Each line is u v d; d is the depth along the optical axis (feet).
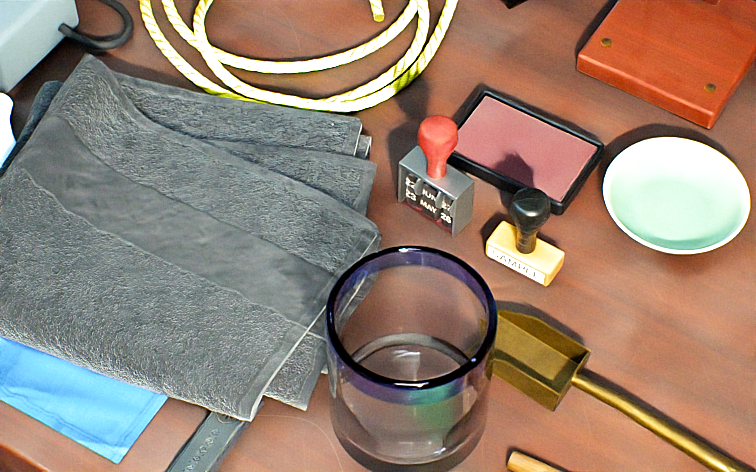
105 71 3.082
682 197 3.095
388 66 3.340
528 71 3.333
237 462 2.751
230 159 3.043
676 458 2.759
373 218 3.087
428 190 3.007
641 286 2.989
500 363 2.807
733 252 3.039
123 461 2.751
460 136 3.174
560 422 2.804
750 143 3.212
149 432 2.787
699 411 2.818
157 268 2.875
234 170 3.021
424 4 3.401
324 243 2.924
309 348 2.796
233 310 2.818
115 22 3.420
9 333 2.834
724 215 3.058
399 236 3.060
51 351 2.824
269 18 3.428
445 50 3.370
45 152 2.963
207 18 3.427
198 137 3.126
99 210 2.954
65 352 2.813
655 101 3.259
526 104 3.275
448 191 2.958
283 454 2.762
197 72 3.298
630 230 3.015
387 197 3.120
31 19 3.214
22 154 2.958
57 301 2.832
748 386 2.851
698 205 3.083
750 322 2.938
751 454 2.764
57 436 2.781
